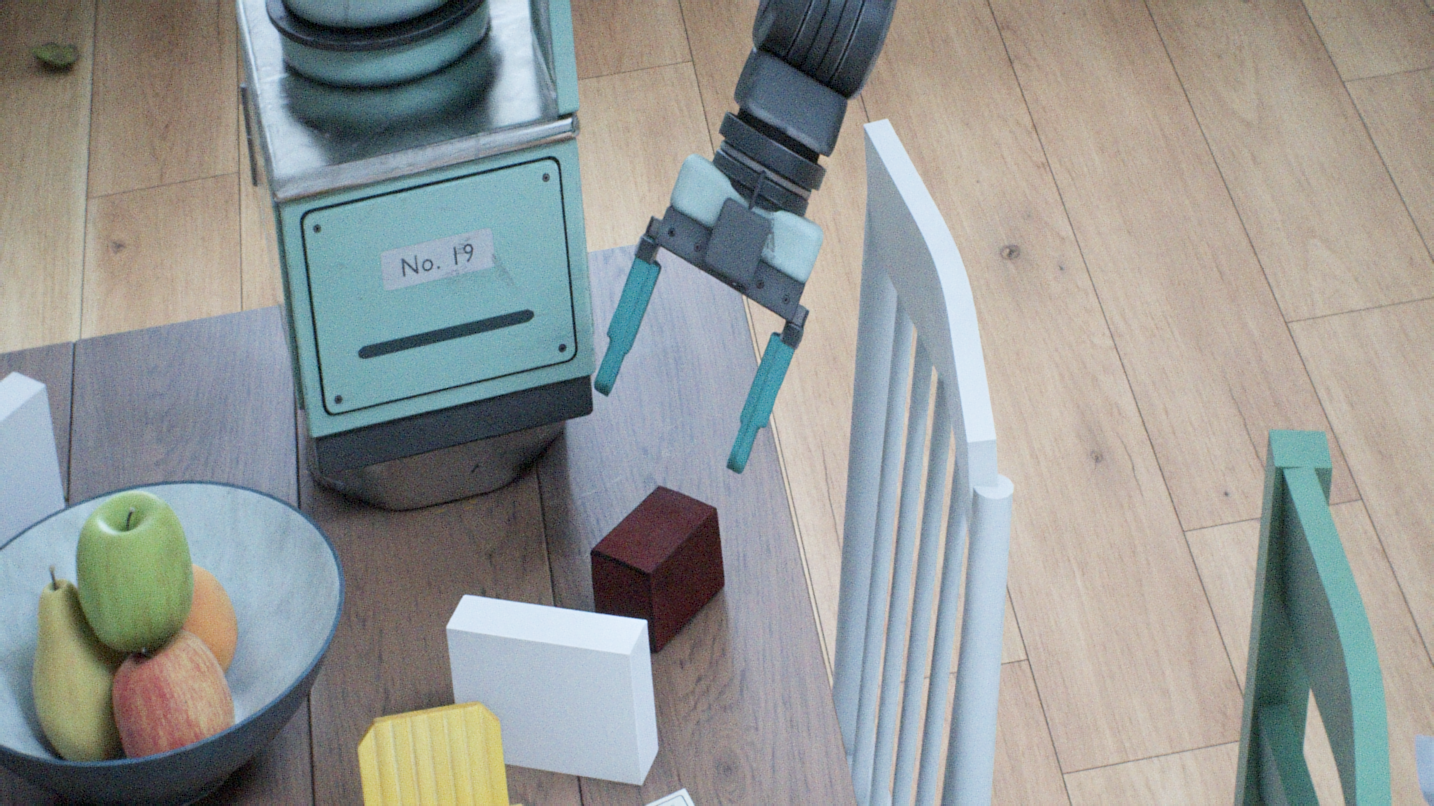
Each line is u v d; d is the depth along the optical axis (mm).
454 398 2492
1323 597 2024
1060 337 4144
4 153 4704
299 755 2358
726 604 2443
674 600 2410
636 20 4816
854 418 2701
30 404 2464
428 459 2544
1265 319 4134
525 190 2439
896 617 2631
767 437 2589
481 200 2435
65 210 4574
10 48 4931
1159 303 4179
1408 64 4551
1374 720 1925
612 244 4386
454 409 2500
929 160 4470
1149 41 4651
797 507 3936
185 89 4789
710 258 2247
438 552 2518
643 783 2306
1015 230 4328
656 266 2282
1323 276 4192
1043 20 4718
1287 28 4648
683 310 2728
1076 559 3818
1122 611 3743
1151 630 3714
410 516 2554
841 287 4266
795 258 2266
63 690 2319
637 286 2281
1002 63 4640
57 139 4719
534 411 2515
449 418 2502
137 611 2289
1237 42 4630
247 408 2679
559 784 2313
